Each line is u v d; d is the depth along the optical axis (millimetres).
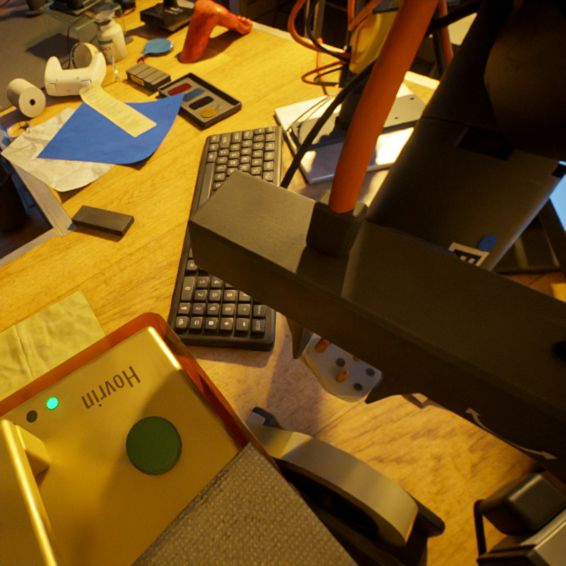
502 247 152
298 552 112
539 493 238
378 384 240
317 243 111
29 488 114
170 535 123
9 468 118
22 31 1337
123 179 727
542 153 110
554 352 87
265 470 127
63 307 589
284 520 118
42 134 895
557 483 332
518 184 137
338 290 107
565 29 77
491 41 132
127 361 163
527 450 97
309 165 610
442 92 149
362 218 98
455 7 2185
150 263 594
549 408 83
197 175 679
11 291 639
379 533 289
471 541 326
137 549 124
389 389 215
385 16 362
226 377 464
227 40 926
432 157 150
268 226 122
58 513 137
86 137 842
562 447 88
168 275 572
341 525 293
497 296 96
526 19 98
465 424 374
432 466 363
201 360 484
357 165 83
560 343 87
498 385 88
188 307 508
